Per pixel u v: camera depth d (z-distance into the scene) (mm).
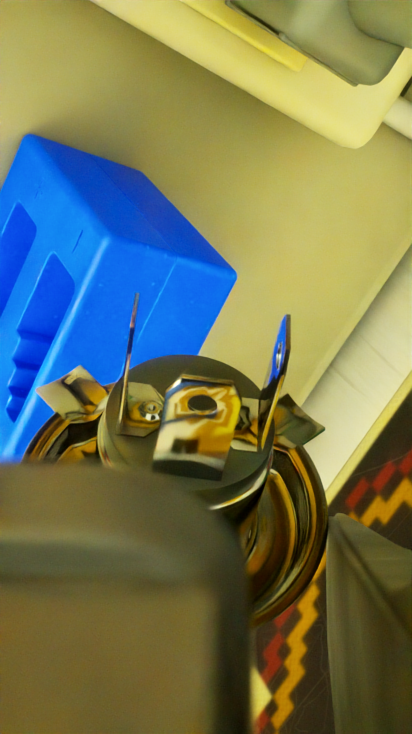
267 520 146
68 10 205
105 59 214
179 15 181
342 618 116
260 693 285
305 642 277
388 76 207
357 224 267
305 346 282
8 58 205
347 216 264
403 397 274
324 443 292
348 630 108
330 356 288
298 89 199
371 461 277
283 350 115
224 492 123
